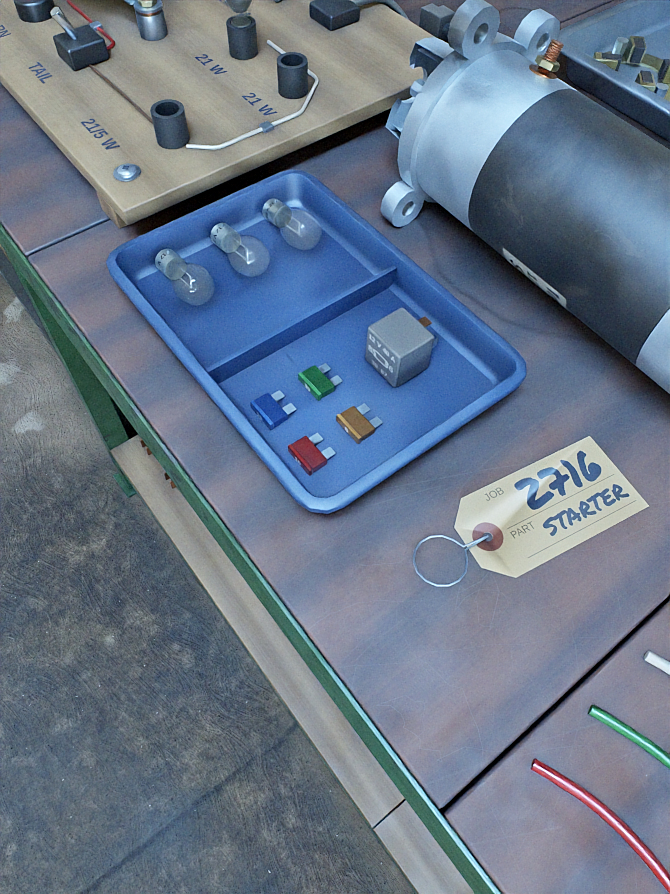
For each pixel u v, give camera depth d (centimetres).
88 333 39.6
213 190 46.7
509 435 36.4
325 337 39.3
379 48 51.8
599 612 31.2
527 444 36.1
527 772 27.6
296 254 42.9
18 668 116.4
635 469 35.4
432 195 42.5
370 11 54.9
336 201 42.7
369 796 92.7
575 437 36.4
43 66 49.7
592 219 33.6
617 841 26.3
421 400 37.0
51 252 43.2
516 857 26.0
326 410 36.5
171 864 101.5
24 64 49.8
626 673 29.8
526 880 25.6
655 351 33.4
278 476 32.1
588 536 33.2
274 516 33.5
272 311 40.3
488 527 33.4
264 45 51.8
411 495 34.3
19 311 160.3
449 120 38.0
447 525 33.4
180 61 50.4
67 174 47.4
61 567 126.4
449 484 34.7
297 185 44.6
